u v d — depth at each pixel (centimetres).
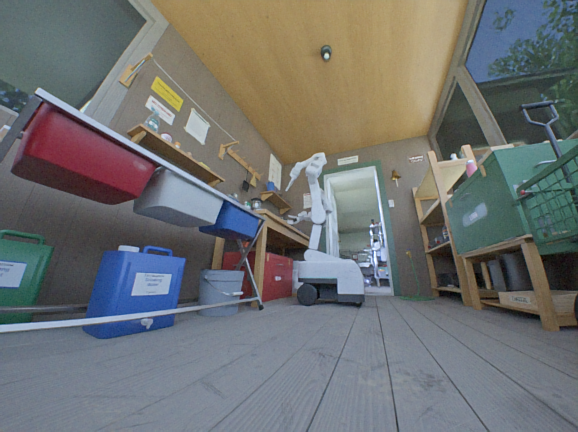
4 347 38.2
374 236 841.2
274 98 227.8
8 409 21.5
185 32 157.0
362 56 177.3
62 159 46.8
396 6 136.0
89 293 89.1
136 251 73.6
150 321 66.8
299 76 200.3
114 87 109.0
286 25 154.2
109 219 102.0
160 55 139.2
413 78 195.2
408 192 261.4
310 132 283.5
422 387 35.2
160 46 139.3
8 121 65.6
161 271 76.7
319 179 325.1
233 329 78.9
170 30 148.5
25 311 50.2
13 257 54.6
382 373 42.3
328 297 157.8
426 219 216.6
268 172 300.8
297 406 31.0
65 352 42.2
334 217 362.3
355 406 30.8
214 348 56.8
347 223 809.9
